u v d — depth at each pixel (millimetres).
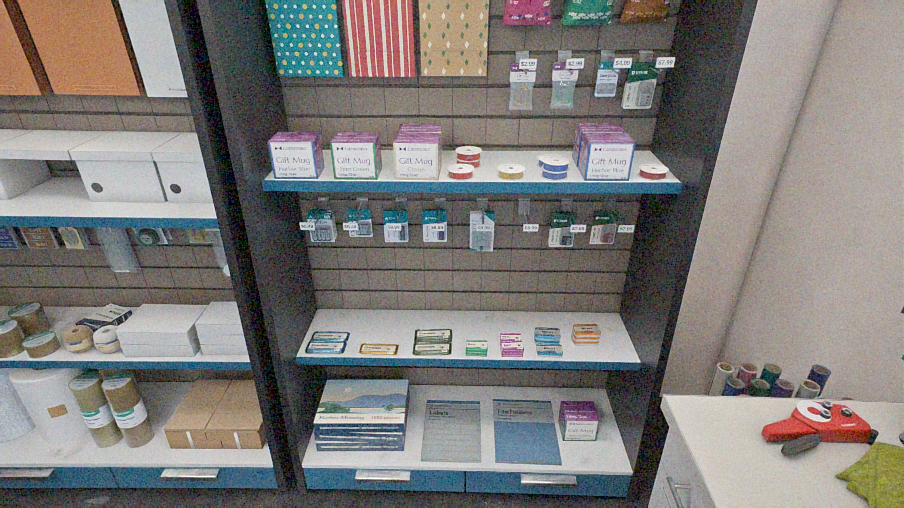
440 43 1582
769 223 1855
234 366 1845
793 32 1595
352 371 2282
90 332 1896
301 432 1944
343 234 1951
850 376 1476
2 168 1667
